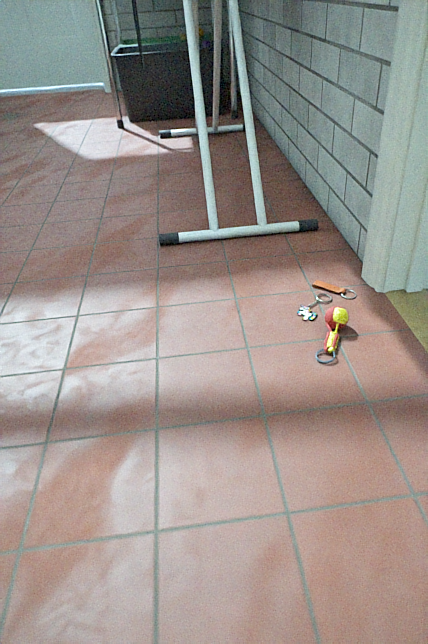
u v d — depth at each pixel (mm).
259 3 1725
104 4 2469
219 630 445
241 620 451
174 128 1969
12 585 489
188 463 601
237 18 1157
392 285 884
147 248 1093
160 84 1996
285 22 1387
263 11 1672
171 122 2055
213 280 962
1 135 2020
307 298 891
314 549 502
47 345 815
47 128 2080
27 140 1931
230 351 776
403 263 857
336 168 1081
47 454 624
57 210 1308
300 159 1393
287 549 504
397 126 733
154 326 844
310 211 1215
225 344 792
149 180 1468
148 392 709
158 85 1997
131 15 2511
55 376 749
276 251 1049
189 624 450
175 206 1288
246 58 2146
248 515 538
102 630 450
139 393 708
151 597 472
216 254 1052
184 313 872
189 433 640
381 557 492
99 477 590
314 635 437
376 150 852
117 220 1231
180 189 1391
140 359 772
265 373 729
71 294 946
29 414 685
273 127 1726
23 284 988
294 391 694
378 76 810
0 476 599
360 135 918
